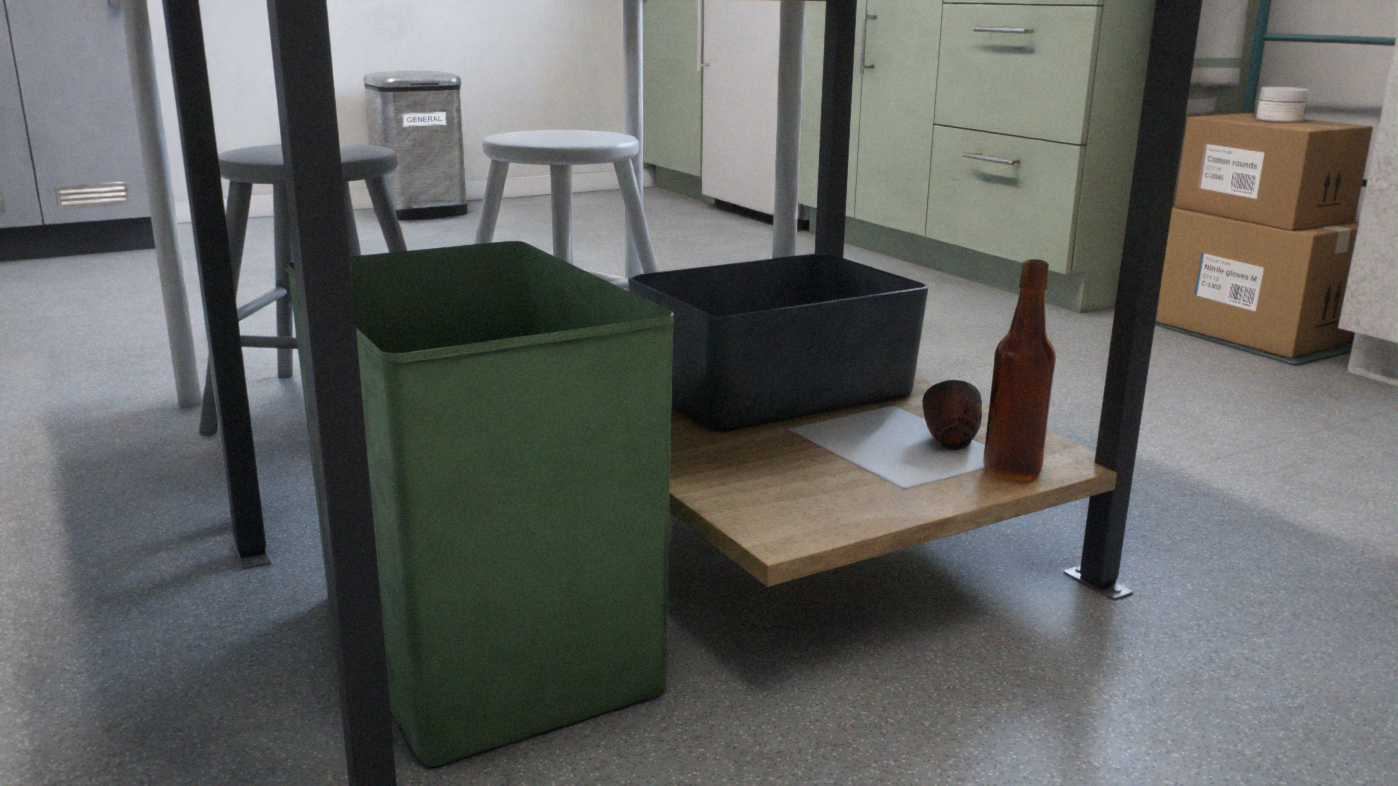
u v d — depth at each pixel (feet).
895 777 3.624
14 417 6.570
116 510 5.414
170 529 5.230
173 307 6.567
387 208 6.663
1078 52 8.380
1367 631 4.500
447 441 3.311
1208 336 8.372
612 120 14.271
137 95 6.184
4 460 5.971
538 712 3.768
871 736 3.824
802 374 5.057
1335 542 5.241
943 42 9.563
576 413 3.499
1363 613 4.633
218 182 4.461
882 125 10.398
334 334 2.854
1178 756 3.741
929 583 4.829
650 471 3.703
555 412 3.461
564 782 3.583
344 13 12.349
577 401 3.488
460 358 3.254
